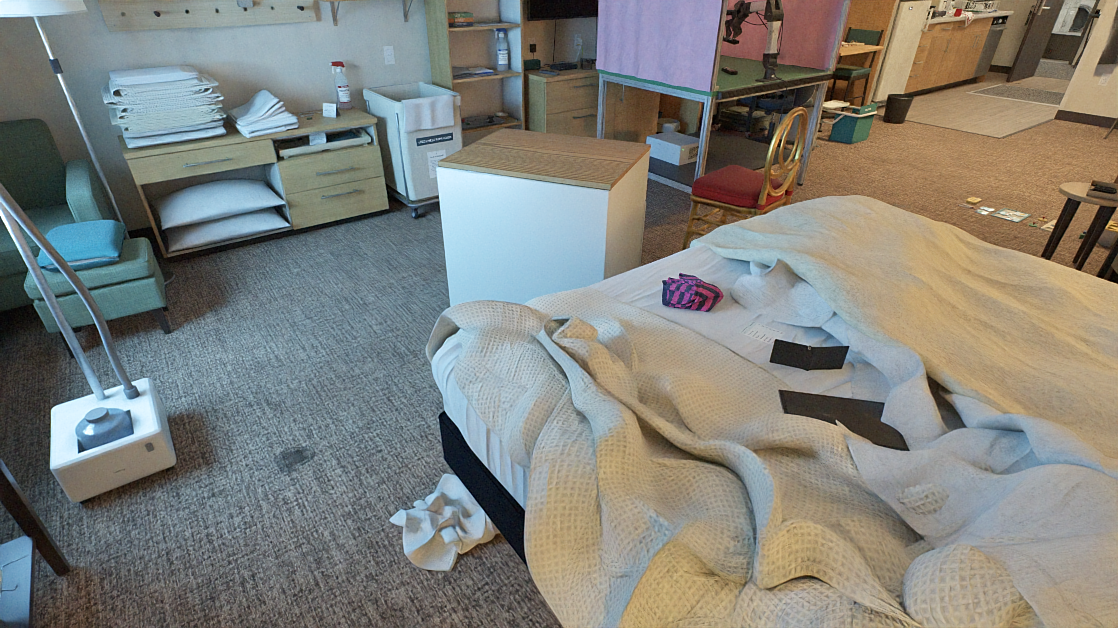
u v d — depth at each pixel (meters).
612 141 2.698
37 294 2.361
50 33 2.940
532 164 2.397
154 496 1.903
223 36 3.366
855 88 6.744
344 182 3.683
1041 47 8.460
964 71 7.870
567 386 1.330
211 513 1.844
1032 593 0.736
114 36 3.087
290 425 2.193
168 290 3.085
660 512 1.014
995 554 0.807
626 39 3.857
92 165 3.265
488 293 2.654
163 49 3.231
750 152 4.491
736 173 3.111
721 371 1.468
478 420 1.393
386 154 3.918
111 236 2.478
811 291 1.689
